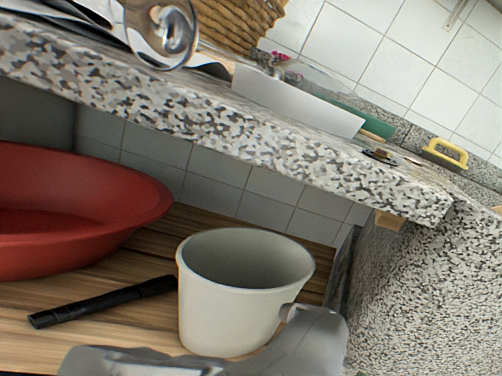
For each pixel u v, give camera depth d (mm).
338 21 525
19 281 278
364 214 792
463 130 733
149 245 437
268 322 333
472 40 611
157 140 547
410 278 260
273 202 699
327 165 162
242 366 78
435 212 201
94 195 413
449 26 580
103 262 360
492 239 231
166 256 436
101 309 294
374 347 298
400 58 596
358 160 167
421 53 601
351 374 331
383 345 294
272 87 197
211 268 359
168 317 342
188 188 619
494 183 813
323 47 544
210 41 314
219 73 239
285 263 416
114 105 116
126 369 87
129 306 325
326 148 158
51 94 412
